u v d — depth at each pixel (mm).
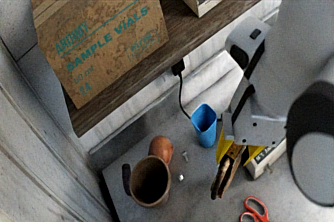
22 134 473
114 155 908
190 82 899
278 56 322
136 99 841
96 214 717
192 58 865
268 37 342
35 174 445
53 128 687
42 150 544
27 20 541
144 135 929
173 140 907
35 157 490
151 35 509
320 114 211
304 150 225
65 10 427
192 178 835
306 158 224
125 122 871
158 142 829
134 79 516
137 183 793
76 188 656
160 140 832
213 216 769
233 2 544
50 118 698
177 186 835
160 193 832
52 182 521
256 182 779
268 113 386
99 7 426
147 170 811
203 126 876
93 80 497
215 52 904
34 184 434
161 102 882
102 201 828
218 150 537
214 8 548
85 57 463
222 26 541
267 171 785
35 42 579
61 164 627
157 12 487
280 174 770
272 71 333
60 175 586
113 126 854
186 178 840
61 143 701
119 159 924
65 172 629
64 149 704
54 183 529
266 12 923
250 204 756
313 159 217
